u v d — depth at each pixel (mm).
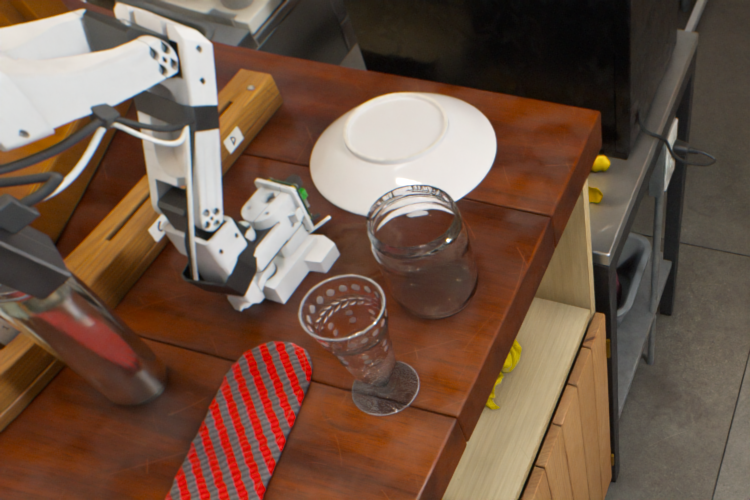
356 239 741
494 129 824
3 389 623
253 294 657
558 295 1122
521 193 772
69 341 556
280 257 700
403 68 1150
